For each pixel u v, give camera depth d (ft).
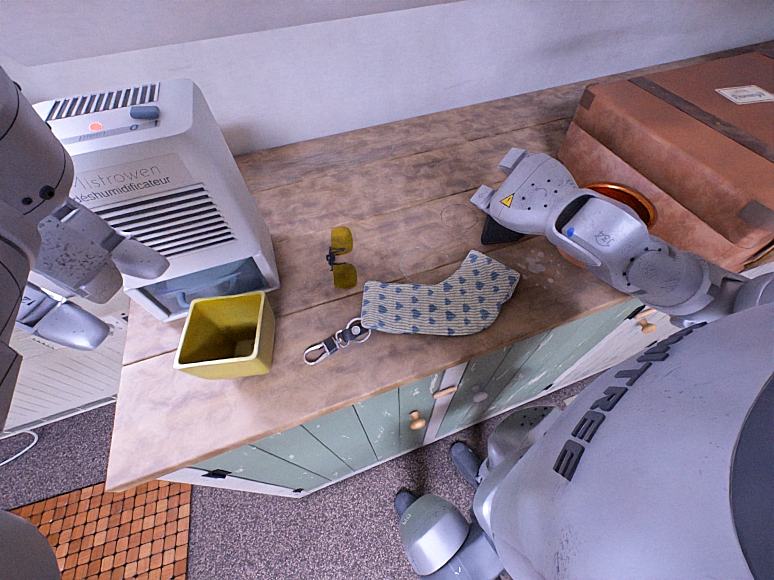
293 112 2.271
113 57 1.738
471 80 2.547
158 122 0.967
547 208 1.061
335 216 1.939
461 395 2.295
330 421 1.674
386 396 1.672
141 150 0.942
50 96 1.769
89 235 0.730
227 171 1.210
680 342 0.607
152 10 1.537
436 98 2.561
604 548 0.378
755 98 1.662
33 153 0.348
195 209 1.131
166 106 1.025
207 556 3.147
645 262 0.941
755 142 1.430
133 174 0.979
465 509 3.315
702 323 0.638
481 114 2.588
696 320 1.110
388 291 1.575
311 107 2.287
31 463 3.660
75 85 1.770
